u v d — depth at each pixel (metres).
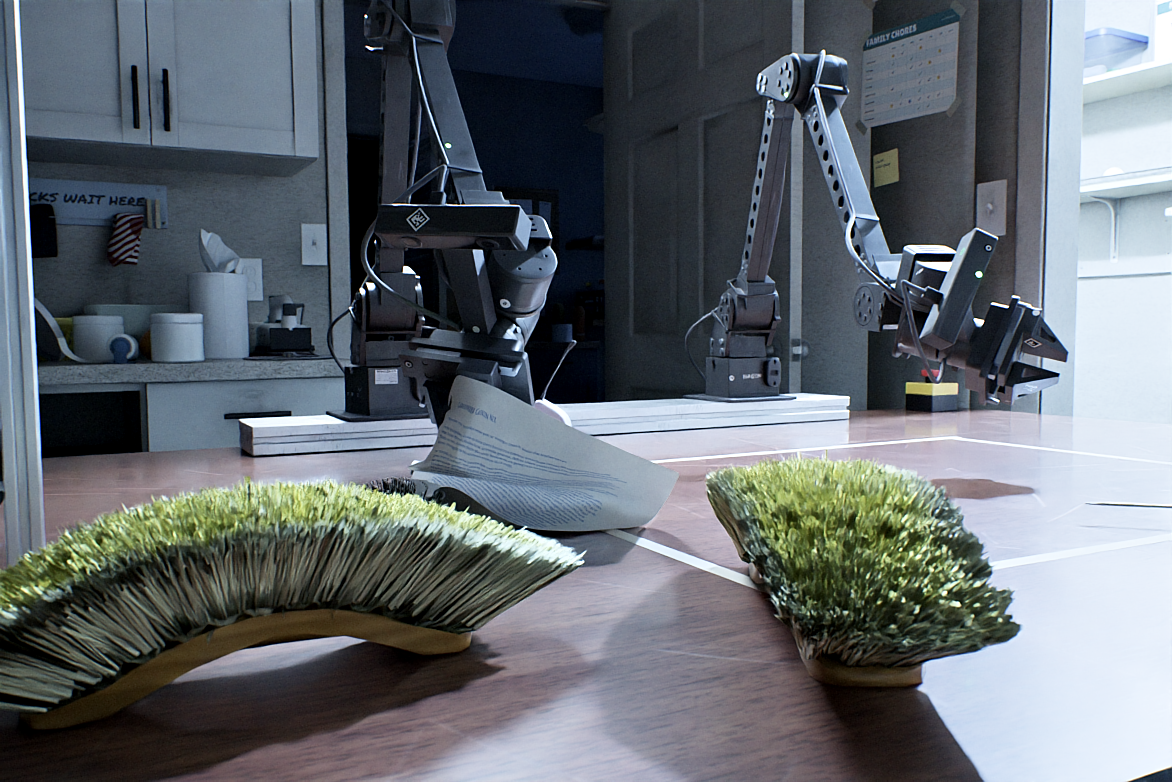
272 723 0.396
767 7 2.367
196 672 0.457
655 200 2.875
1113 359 3.714
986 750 0.365
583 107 5.763
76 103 2.115
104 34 2.133
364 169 7.909
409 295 1.324
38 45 2.075
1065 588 0.589
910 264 1.085
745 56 2.454
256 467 1.160
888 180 2.273
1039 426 1.553
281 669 0.460
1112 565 0.645
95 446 2.417
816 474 0.511
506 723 0.394
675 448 1.308
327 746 0.374
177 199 2.516
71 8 2.100
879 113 2.288
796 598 0.401
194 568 0.390
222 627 0.420
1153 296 3.569
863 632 0.378
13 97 0.565
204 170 2.515
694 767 0.353
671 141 2.786
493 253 0.821
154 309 2.299
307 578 0.425
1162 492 0.926
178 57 2.205
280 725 0.394
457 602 0.468
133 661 0.401
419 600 0.458
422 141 4.606
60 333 2.064
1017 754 0.361
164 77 2.147
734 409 1.594
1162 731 0.380
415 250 4.774
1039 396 1.947
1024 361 1.962
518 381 0.818
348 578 0.434
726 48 2.535
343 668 0.461
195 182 2.534
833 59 1.354
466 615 0.475
